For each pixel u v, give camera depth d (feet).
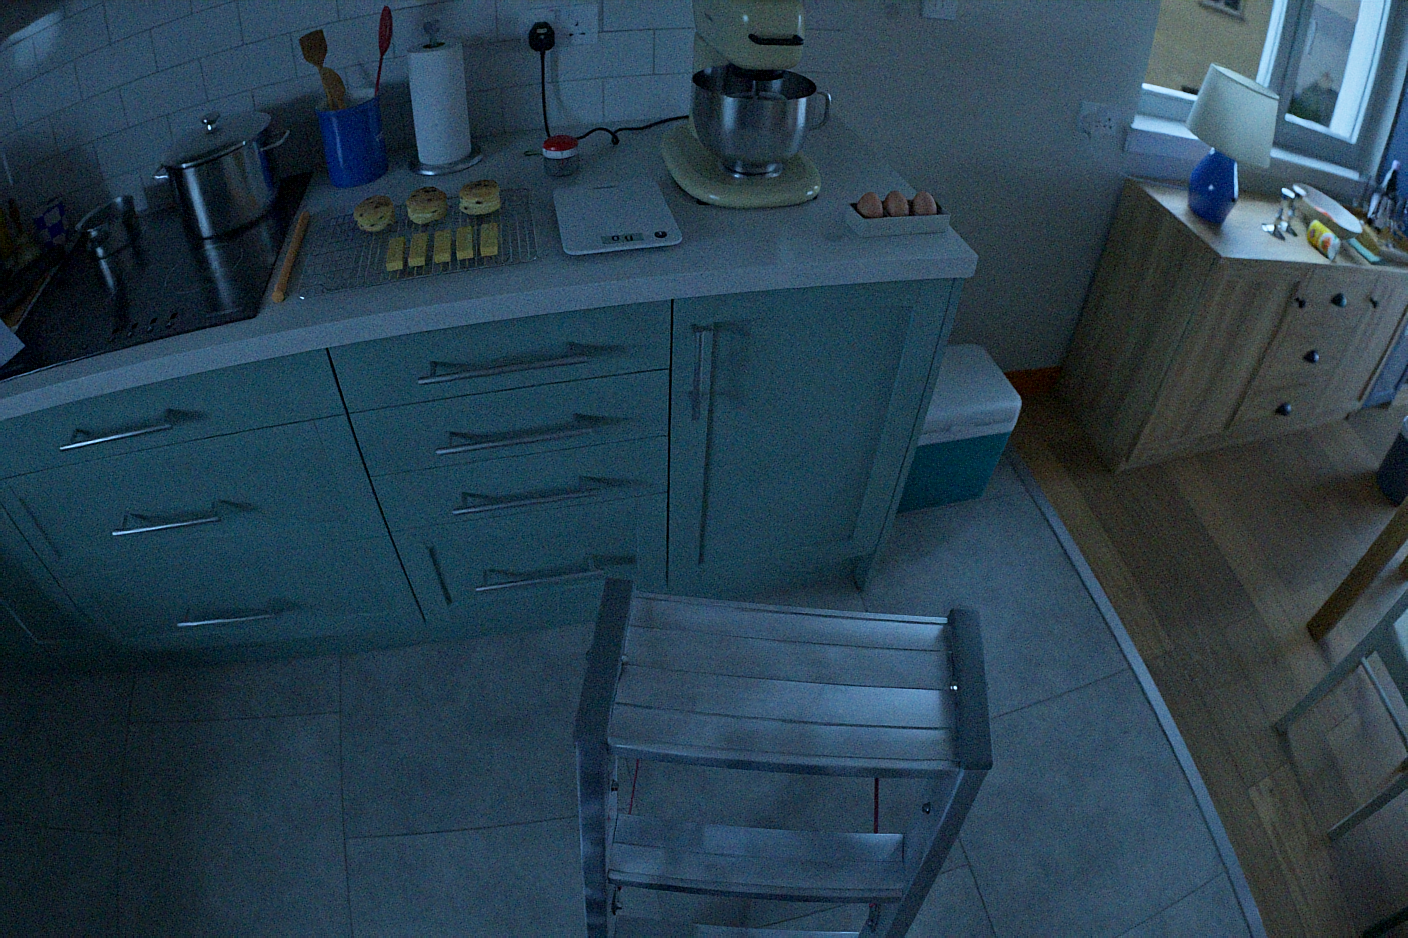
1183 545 6.263
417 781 4.690
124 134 3.814
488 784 4.724
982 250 6.310
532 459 4.174
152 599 4.275
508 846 4.424
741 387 4.184
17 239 3.939
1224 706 5.040
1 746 4.192
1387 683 4.948
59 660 4.697
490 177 4.224
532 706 5.162
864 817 4.631
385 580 4.602
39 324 3.276
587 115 4.777
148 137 3.906
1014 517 6.488
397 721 4.995
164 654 4.914
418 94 3.964
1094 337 6.897
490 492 4.276
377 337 3.330
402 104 4.386
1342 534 6.337
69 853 3.747
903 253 3.723
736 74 3.631
